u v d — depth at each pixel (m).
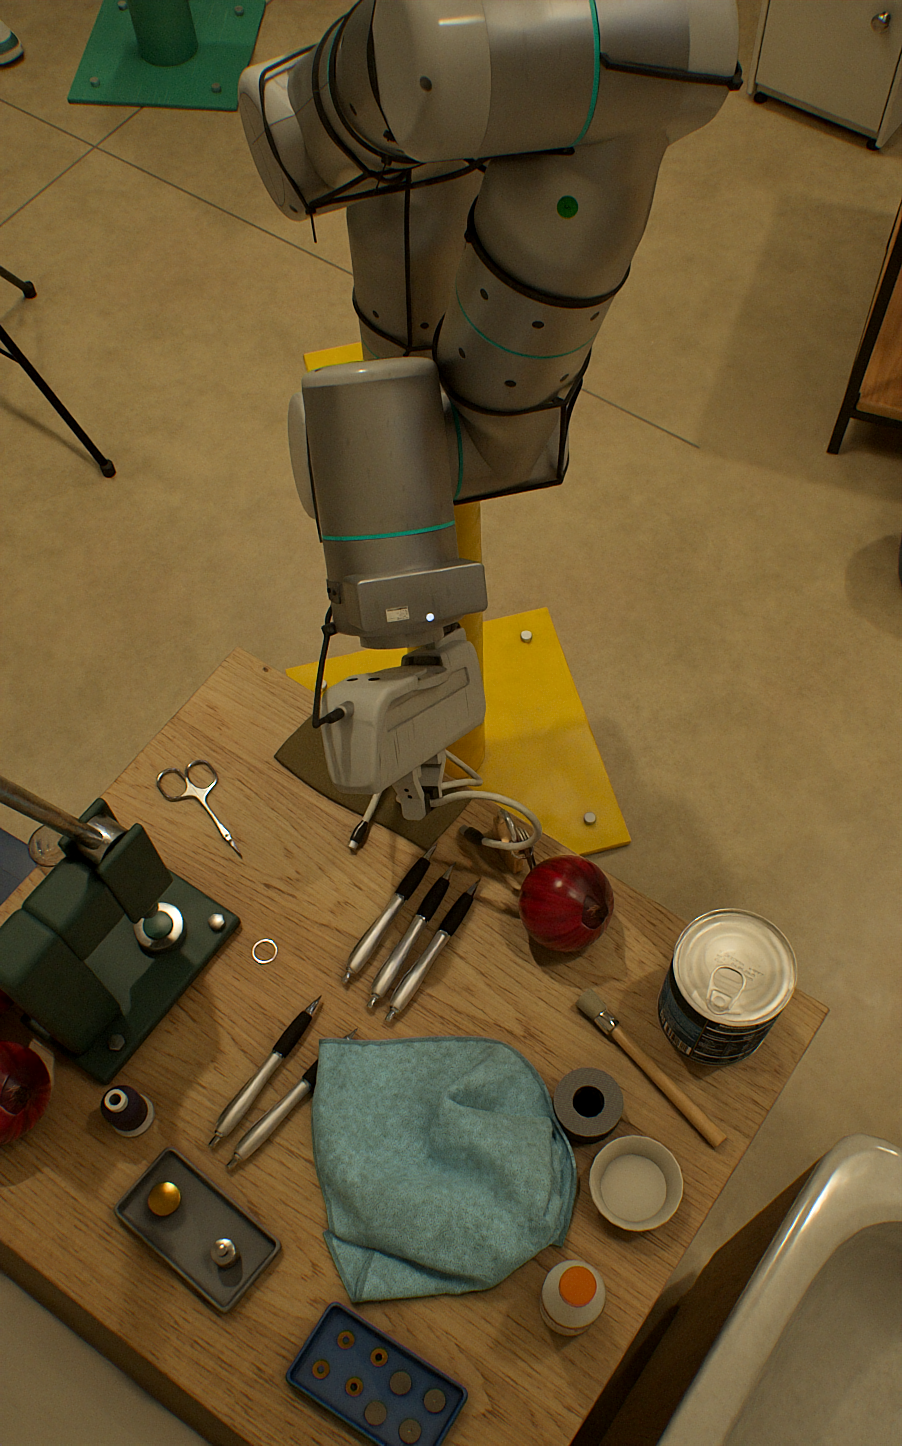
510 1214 0.962
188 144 2.802
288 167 1.028
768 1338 0.965
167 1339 0.962
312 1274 0.980
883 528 2.319
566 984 1.078
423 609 0.956
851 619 2.235
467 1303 0.970
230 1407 0.941
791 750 2.124
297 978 1.084
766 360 2.500
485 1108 1.025
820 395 2.459
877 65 2.596
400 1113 1.030
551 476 1.090
